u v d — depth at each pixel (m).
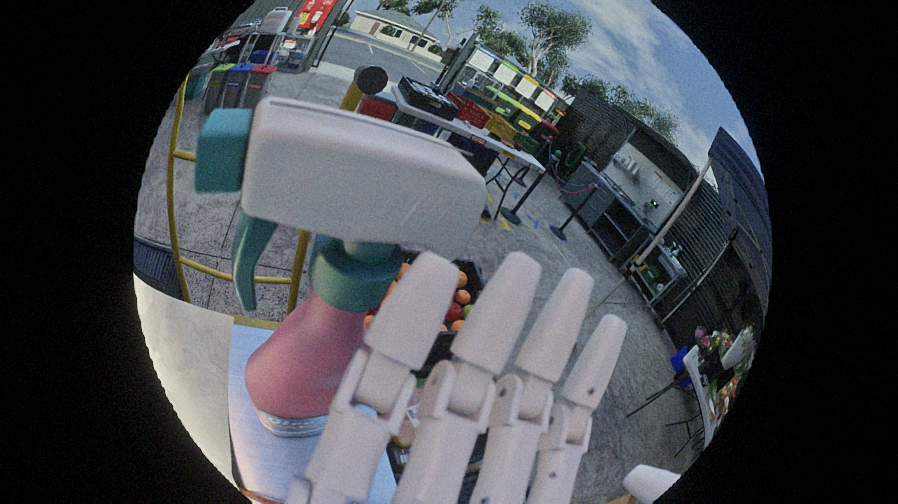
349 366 0.058
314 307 0.105
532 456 0.058
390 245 0.091
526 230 3.263
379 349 0.055
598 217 4.537
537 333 0.075
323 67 4.591
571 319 0.074
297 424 0.148
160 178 0.989
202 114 1.665
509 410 0.065
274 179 0.050
